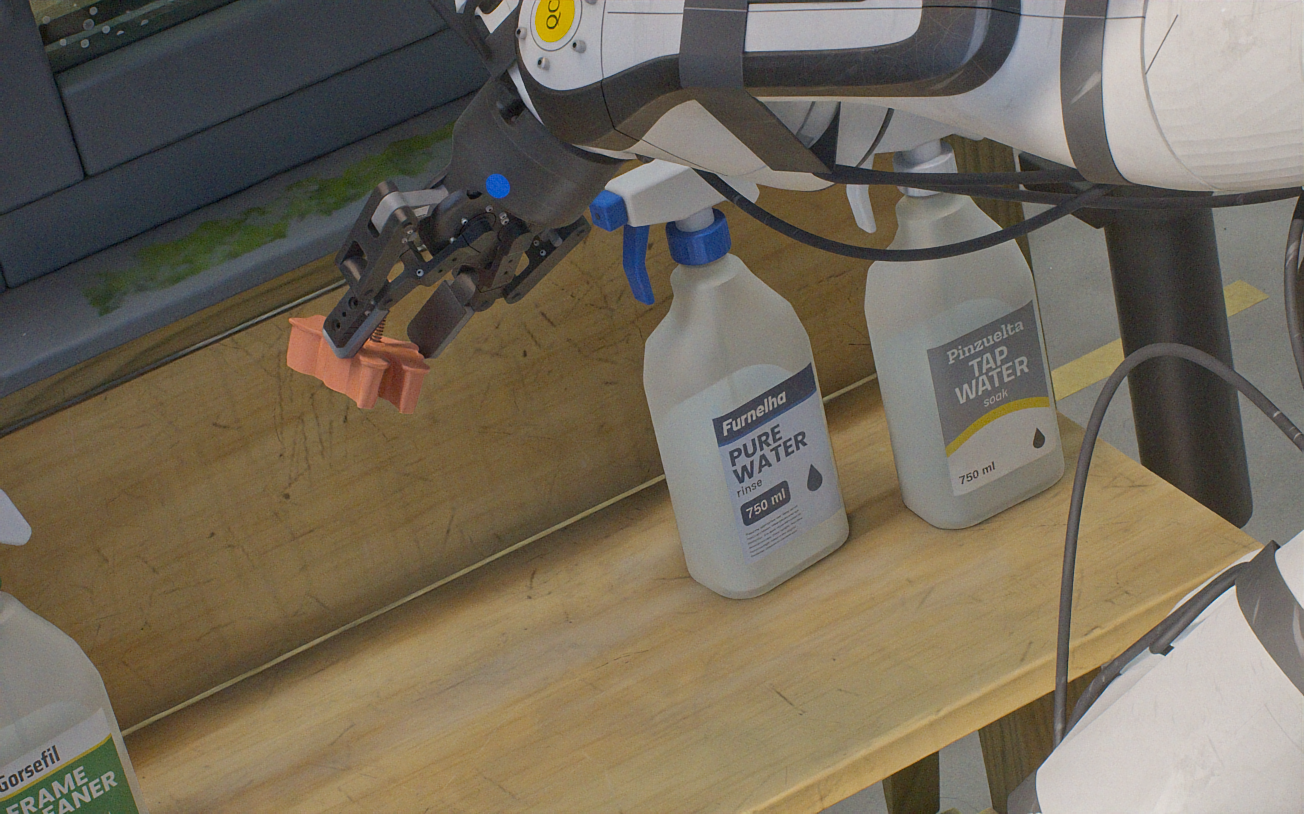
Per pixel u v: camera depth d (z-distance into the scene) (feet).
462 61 6.566
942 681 6.361
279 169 6.466
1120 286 7.239
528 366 6.904
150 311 6.202
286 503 6.754
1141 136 4.463
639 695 6.519
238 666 6.839
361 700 6.692
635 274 6.393
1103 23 4.444
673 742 6.373
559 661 6.667
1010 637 6.433
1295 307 4.612
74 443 6.487
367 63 6.474
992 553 6.675
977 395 6.641
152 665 6.745
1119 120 4.467
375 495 6.844
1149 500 6.717
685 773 6.286
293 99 6.427
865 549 6.776
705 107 4.821
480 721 6.553
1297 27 4.253
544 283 6.850
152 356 6.517
